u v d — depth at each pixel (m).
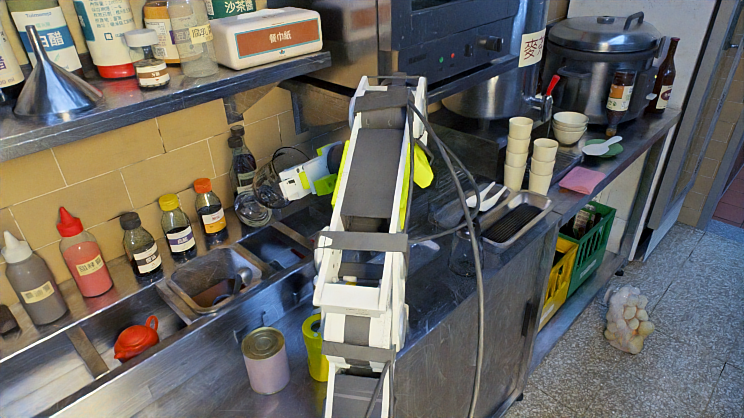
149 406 0.832
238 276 0.866
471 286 1.066
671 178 2.065
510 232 1.213
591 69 1.695
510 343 1.462
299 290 1.012
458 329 1.130
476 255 0.364
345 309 0.411
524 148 1.333
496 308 1.265
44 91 0.662
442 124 1.552
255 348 0.821
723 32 1.739
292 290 0.996
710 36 1.770
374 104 0.517
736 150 2.411
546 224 1.263
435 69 0.981
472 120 1.572
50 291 0.859
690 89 1.891
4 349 0.828
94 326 0.905
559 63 1.772
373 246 0.427
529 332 1.539
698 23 1.780
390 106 0.508
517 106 1.445
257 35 0.834
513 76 1.388
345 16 0.910
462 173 1.462
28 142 0.632
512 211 1.304
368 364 0.464
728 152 2.418
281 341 0.832
